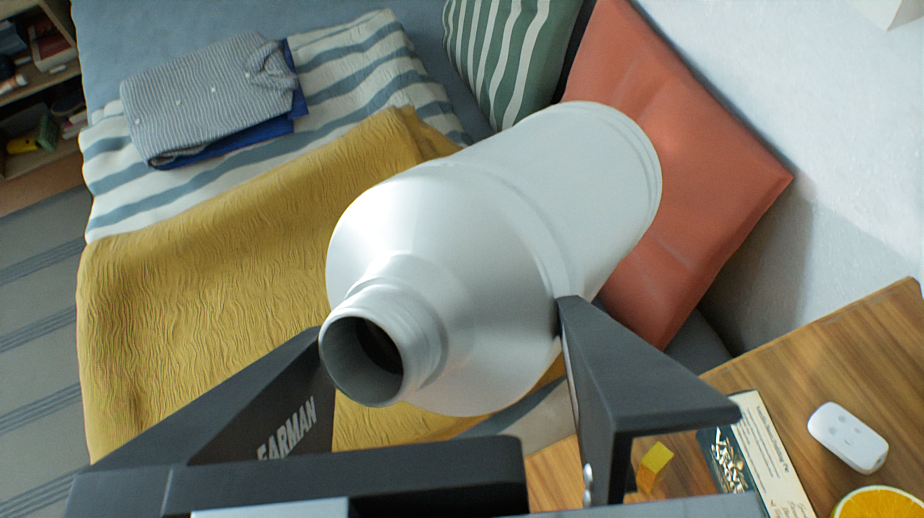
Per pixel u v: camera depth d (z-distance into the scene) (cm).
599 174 25.8
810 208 76.3
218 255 105.0
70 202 202.1
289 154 121.0
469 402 21.2
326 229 106.0
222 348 97.8
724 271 102.6
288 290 101.4
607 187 25.8
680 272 88.7
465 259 19.1
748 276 96.2
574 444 59.7
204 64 129.8
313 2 160.5
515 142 24.8
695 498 9.4
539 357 19.9
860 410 57.7
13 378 172.4
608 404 10.8
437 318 18.3
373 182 107.7
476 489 9.5
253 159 120.0
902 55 55.9
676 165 83.6
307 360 17.5
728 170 78.0
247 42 132.0
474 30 122.0
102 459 11.4
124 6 170.3
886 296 62.7
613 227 25.4
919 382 58.2
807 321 86.4
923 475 54.4
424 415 87.4
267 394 14.4
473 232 19.1
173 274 104.6
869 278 71.5
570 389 17.7
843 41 61.4
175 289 103.9
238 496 9.7
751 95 78.0
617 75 91.1
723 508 9.2
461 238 19.2
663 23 89.7
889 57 57.3
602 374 12.3
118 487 10.6
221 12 163.2
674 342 103.9
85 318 100.5
